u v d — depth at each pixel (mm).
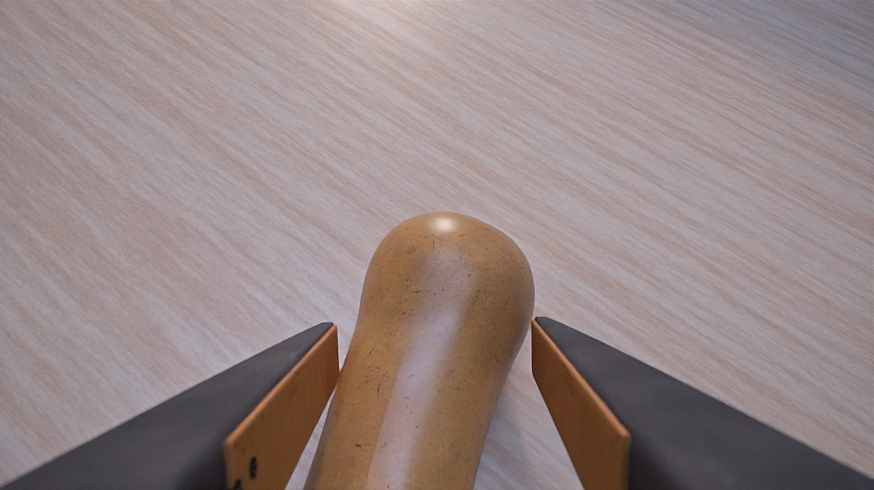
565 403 133
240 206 249
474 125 280
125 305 222
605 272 241
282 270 234
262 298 227
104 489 75
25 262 229
